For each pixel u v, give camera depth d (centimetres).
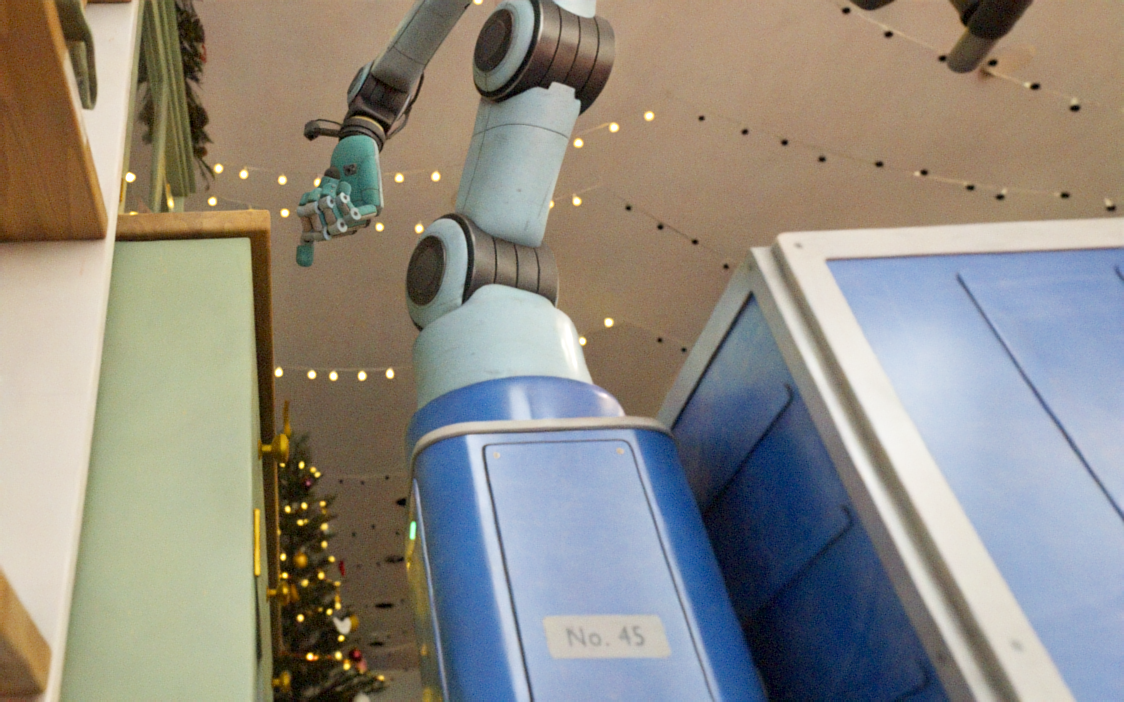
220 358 80.1
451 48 284.2
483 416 78.1
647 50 288.8
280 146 314.1
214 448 74.9
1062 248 64.2
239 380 78.8
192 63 250.3
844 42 290.8
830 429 58.6
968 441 56.2
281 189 331.2
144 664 65.2
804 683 65.5
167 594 67.9
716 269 380.0
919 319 61.3
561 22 91.9
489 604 65.7
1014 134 326.0
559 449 72.1
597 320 406.5
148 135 215.0
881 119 317.4
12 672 54.4
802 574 64.1
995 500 54.1
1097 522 53.4
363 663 308.8
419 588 77.0
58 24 64.4
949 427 56.8
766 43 289.3
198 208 337.4
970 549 52.2
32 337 74.0
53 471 67.0
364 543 598.2
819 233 65.4
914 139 325.6
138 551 69.8
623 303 396.9
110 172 85.2
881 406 57.3
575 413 77.7
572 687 62.1
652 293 391.8
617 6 275.2
